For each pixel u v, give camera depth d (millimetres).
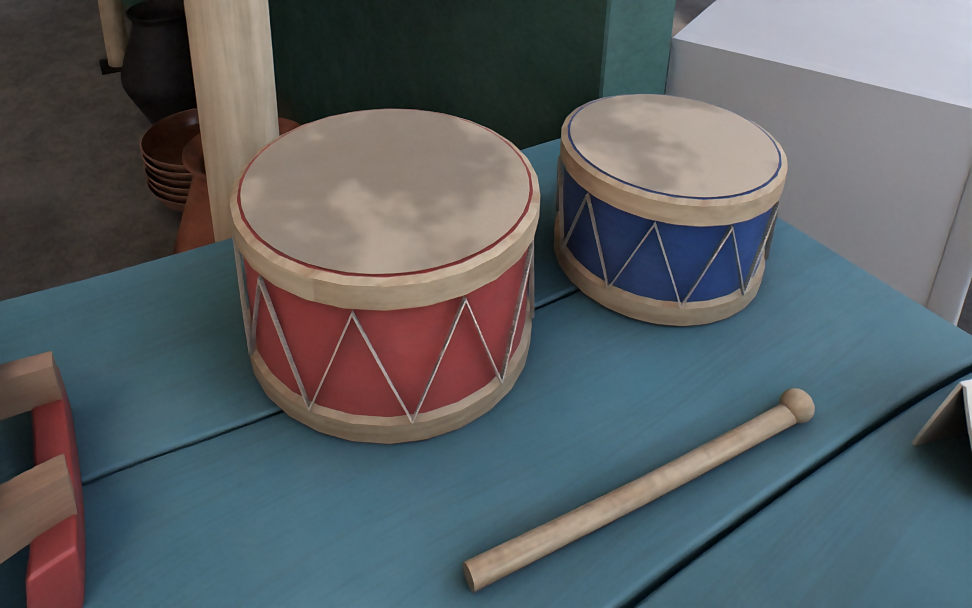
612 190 436
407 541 320
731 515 329
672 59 852
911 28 864
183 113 1906
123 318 458
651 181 434
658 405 391
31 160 2031
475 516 332
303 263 346
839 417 377
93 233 1720
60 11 3229
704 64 828
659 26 784
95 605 301
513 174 416
